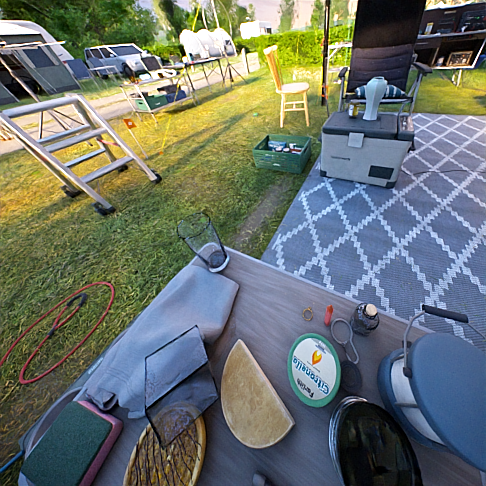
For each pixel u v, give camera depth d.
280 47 6.286
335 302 0.383
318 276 0.909
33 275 1.070
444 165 1.500
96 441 0.253
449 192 1.263
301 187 1.456
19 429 0.620
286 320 0.367
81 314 0.883
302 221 1.188
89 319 0.863
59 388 0.689
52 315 0.889
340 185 1.428
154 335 0.336
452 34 2.767
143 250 1.137
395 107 2.652
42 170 2.148
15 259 1.176
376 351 0.320
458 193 1.248
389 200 1.259
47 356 0.768
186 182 1.671
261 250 1.059
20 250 1.222
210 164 1.884
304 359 0.283
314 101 3.248
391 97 1.400
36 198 1.702
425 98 2.806
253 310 0.386
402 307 0.778
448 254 0.935
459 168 1.452
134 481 0.230
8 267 1.134
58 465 0.241
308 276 0.915
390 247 0.994
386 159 1.215
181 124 2.956
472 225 1.048
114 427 0.268
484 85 3.047
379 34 1.615
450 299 0.785
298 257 0.999
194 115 3.285
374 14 1.575
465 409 0.164
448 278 0.848
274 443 0.241
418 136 1.915
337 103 3.052
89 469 0.242
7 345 0.809
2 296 0.989
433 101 2.676
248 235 1.148
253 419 0.257
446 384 0.176
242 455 0.252
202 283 0.435
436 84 3.318
